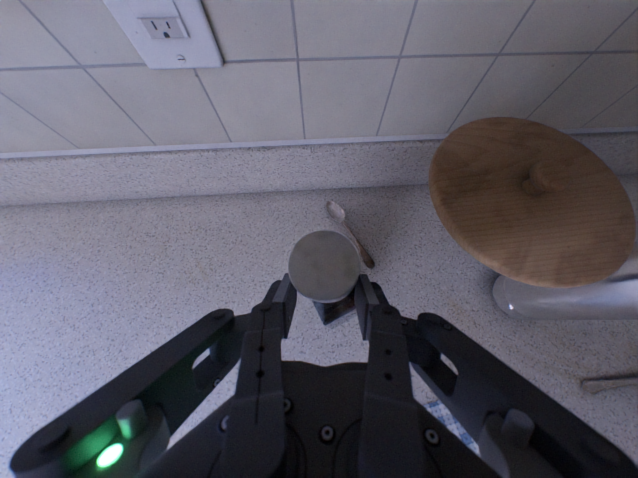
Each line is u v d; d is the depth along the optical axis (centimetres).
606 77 23.8
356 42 19.3
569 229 16.9
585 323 31.4
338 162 32.2
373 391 5.4
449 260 34.5
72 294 31.9
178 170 31.5
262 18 17.3
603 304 19.8
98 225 35.8
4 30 16.9
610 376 29.1
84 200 36.8
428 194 38.8
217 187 35.9
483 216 17.2
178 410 7.0
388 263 34.2
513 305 28.8
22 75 19.8
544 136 20.2
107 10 16.3
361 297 11.6
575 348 30.3
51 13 16.2
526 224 17.0
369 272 33.7
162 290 32.3
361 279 12.8
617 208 17.6
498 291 30.8
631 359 29.8
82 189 34.0
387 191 38.9
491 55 21.0
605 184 18.4
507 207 17.5
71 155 28.4
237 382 5.6
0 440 25.8
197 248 34.6
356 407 5.6
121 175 31.6
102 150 28.4
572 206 17.6
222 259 34.1
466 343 7.7
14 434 26.1
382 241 35.5
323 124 27.2
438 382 8.3
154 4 15.6
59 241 34.7
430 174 19.0
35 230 35.3
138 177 32.3
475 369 6.6
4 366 28.5
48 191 33.9
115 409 5.3
